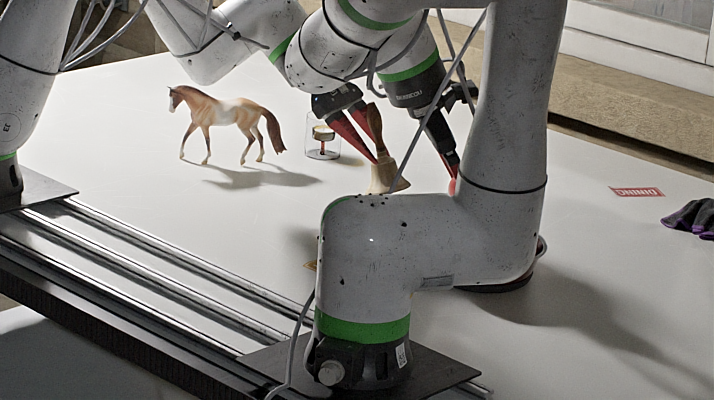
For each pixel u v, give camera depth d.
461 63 2.808
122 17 4.776
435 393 2.503
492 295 2.900
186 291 2.786
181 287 2.798
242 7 3.159
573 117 3.765
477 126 2.439
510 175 2.432
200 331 2.651
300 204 3.232
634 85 3.709
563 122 3.847
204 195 3.243
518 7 2.332
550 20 2.344
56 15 2.840
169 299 2.803
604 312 2.865
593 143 3.805
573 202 3.334
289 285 2.885
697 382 2.645
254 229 3.103
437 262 2.456
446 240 2.453
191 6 3.098
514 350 2.708
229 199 3.232
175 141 3.513
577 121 3.822
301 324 2.747
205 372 2.578
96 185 3.256
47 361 3.740
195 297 2.773
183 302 2.795
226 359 2.602
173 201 3.205
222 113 3.357
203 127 3.368
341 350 2.444
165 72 3.944
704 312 2.891
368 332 2.473
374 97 3.870
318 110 3.132
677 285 2.990
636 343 2.761
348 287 2.452
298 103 3.795
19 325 3.896
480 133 2.434
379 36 2.422
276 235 3.084
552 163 3.535
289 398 2.512
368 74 2.593
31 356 3.757
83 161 3.371
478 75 3.916
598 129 3.788
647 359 2.709
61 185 3.168
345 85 3.207
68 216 3.104
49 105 3.674
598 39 3.827
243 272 2.922
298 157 3.471
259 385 2.546
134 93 3.787
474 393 2.541
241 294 2.839
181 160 3.412
